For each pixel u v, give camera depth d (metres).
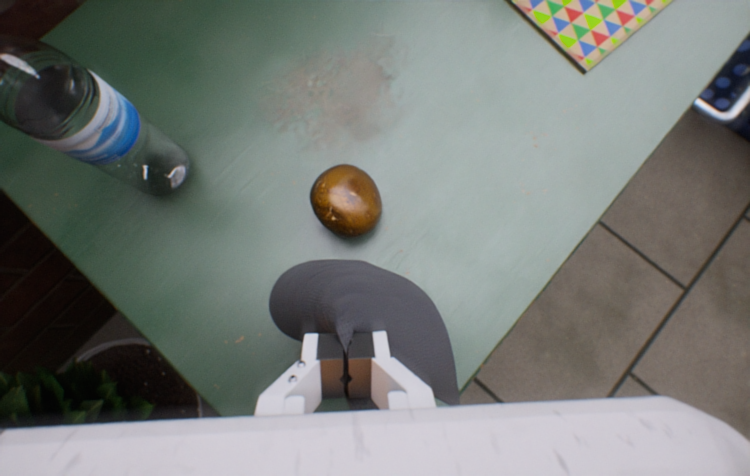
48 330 0.759
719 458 0.097
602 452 0.099
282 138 0.357
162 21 0.384
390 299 0.203
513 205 0.341
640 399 0.115
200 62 0.374
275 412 0.118
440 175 0.348
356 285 0.196
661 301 0.889
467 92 0.364
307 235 0.338
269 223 0.341
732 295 0.890
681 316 0.882
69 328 0.807
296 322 0.231
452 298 0.325
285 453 0.097
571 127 0.356
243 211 0.343
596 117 0.358
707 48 0.371
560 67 0.369
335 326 0.151
